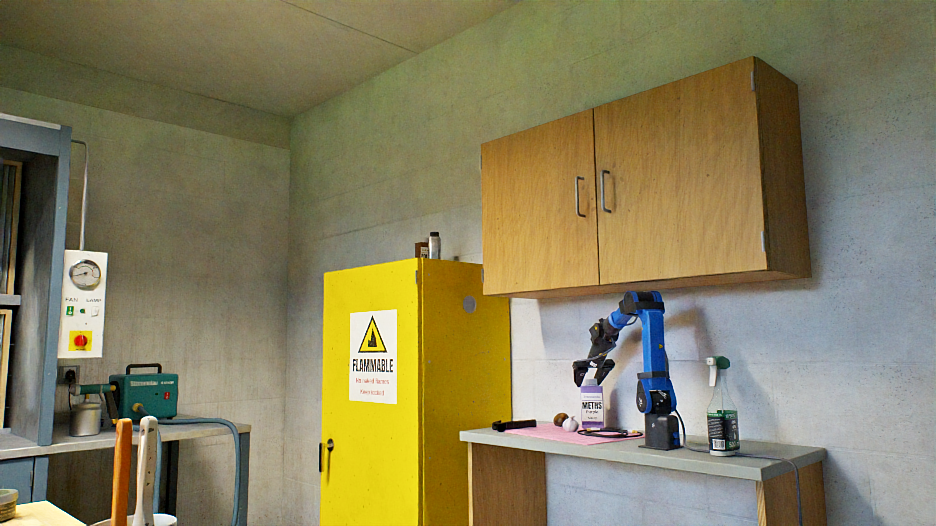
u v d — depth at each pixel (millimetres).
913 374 1666
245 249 3807
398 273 2415
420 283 2342
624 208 1954
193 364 3541
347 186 3581
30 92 3145
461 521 2366
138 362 3354
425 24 2929
